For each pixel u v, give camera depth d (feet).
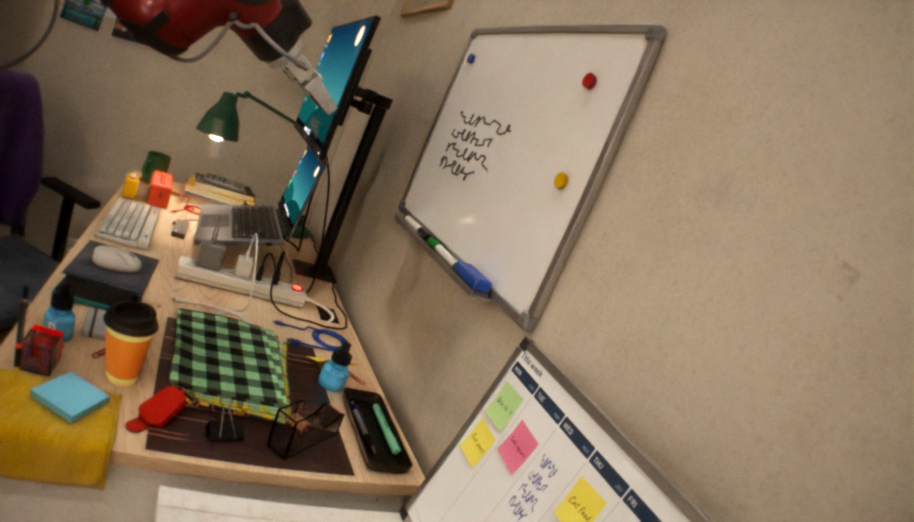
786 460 1.252
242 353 2.868
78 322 2.451
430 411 2.929
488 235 2.818
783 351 1.357
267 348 3.048
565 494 1.557
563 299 2.243
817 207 1.363
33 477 1.690
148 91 5.307
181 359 2.506
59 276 2.747
